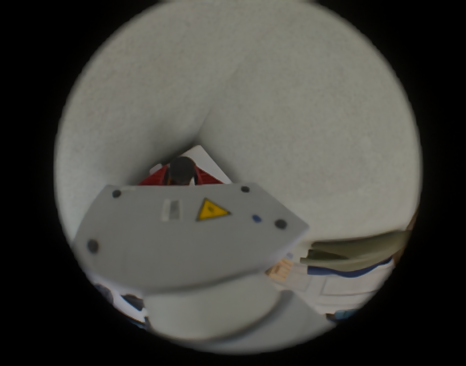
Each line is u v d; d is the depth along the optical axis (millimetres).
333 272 300
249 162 382
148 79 80
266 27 72
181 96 177
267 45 121
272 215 52
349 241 269
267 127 268
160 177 91
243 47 127
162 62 71
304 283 588
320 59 87
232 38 91
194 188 61
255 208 55
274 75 171
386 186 88
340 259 229
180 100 186
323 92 135
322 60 86
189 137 410
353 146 148
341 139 164
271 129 265
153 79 87
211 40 80
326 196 268
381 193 108
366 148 122
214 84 216
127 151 156
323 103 150
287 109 209
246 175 433
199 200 52
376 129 80
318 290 375
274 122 248
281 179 344
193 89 184
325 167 228
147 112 136
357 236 223
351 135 141
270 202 63
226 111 304
